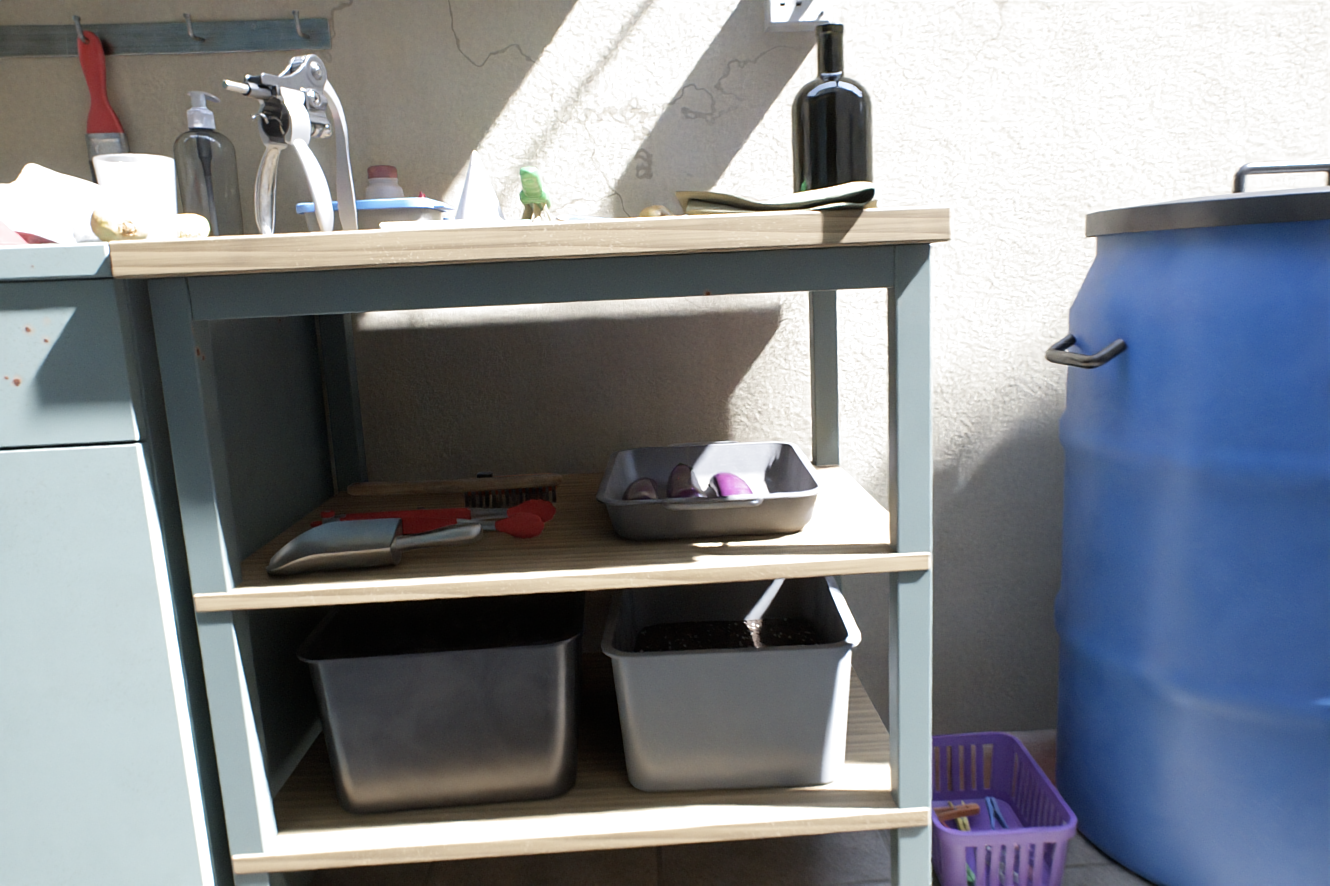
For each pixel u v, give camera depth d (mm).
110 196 1039
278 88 883
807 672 996
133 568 878
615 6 1298
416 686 979
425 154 1318
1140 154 1371
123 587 881
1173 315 1008
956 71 1337
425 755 998
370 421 1378
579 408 1391
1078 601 1191
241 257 820
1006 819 1270
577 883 1182
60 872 926
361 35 1287
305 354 1293
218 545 893
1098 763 1171
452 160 1321
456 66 1300
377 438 1383
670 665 993
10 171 1293
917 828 984
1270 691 997
